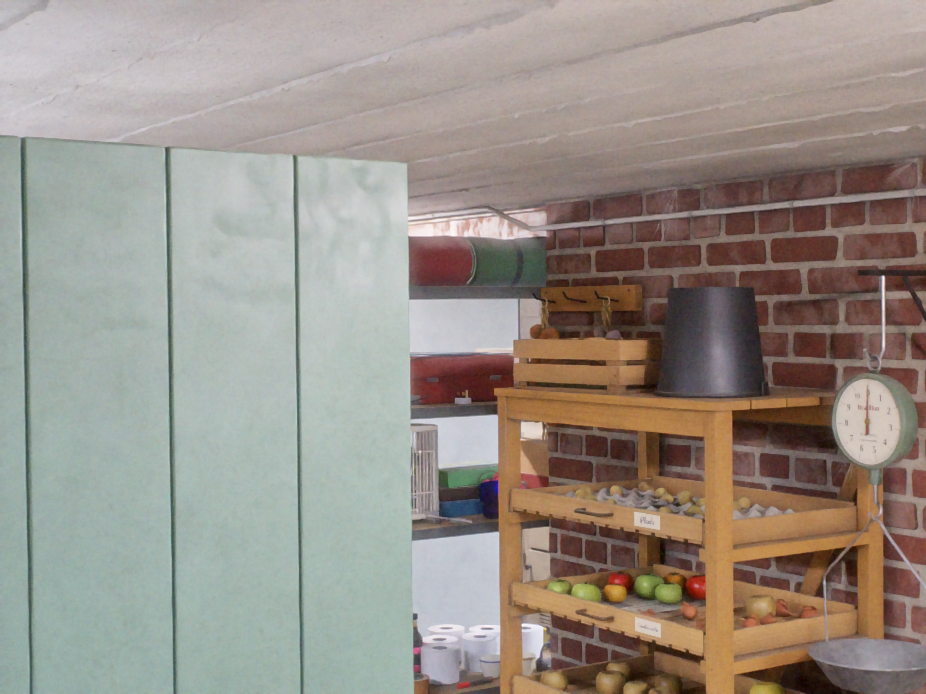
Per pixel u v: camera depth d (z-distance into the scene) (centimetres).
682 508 334.0
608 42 181.6
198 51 184.2
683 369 315.2
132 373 126.6
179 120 249.7
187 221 129.6
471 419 617.9
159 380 128.1
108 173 125.0
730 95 224.9
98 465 124.8
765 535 310.1
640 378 334.3
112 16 160.5
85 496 124.1
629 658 380.9
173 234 128.8
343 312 139.6
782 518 312.7
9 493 120.1
